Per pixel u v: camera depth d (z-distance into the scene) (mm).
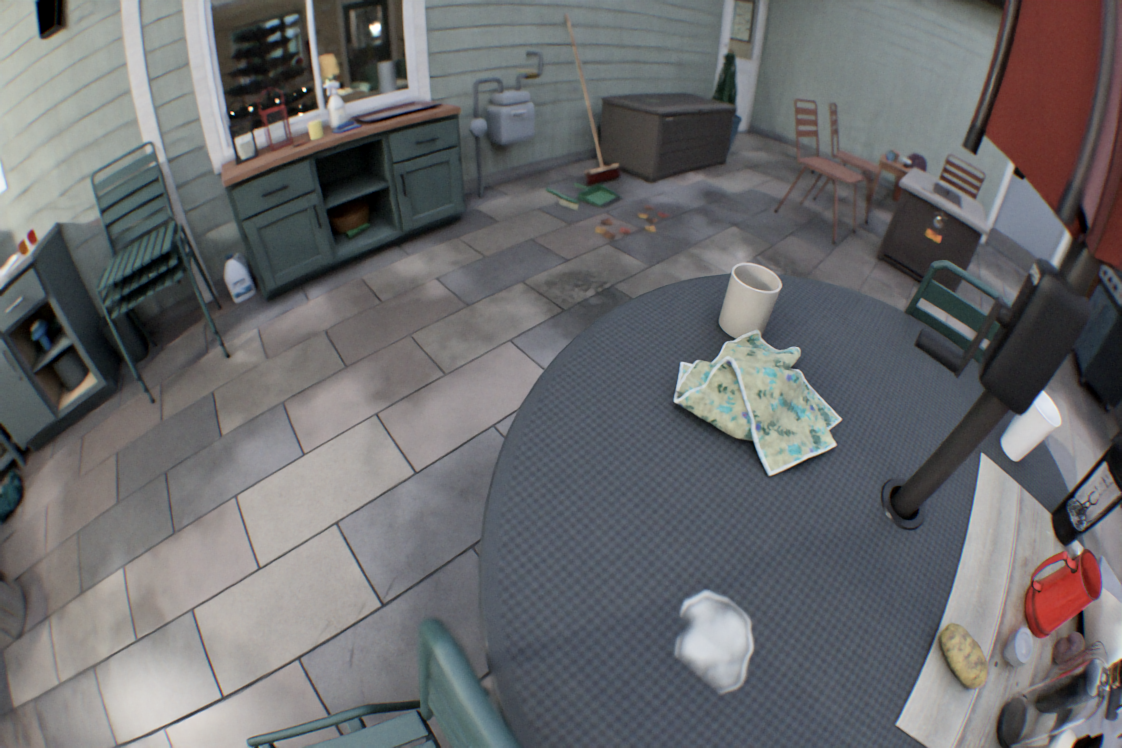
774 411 496
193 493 1105
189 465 1183
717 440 509
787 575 377
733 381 524
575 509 441
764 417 491
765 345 635
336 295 1951
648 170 3052
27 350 898
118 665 574
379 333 1745
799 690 285
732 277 611
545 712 288
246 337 1712
